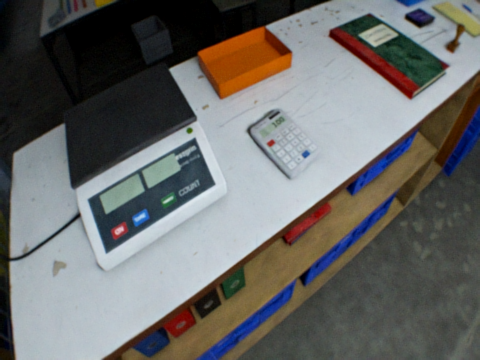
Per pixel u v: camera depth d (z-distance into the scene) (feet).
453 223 4.754
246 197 1.686
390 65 2.272
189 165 1.568
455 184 5.226
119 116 1.622
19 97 8.038
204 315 2.598
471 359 3.465
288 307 3.859
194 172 1.565
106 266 1.401
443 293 4.088
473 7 3.221
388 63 2.289
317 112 2.076
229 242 1.527
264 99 2.196
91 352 1.234
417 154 3.596
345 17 2.928
